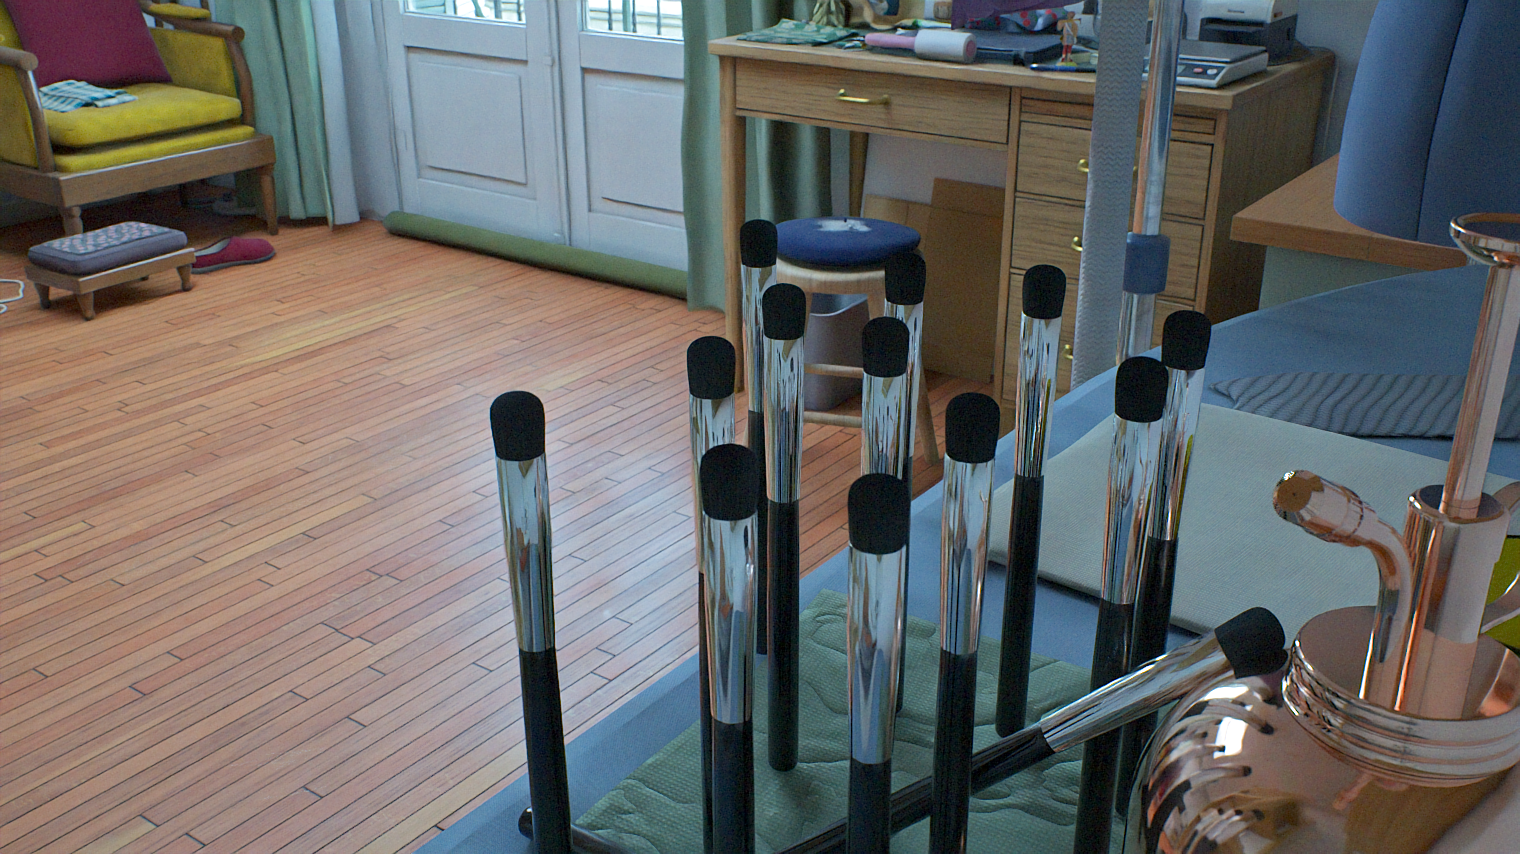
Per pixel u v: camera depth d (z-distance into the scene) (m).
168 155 4.034
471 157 4.251
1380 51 1.108
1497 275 0.283
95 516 2.630
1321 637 0.323
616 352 3.428
